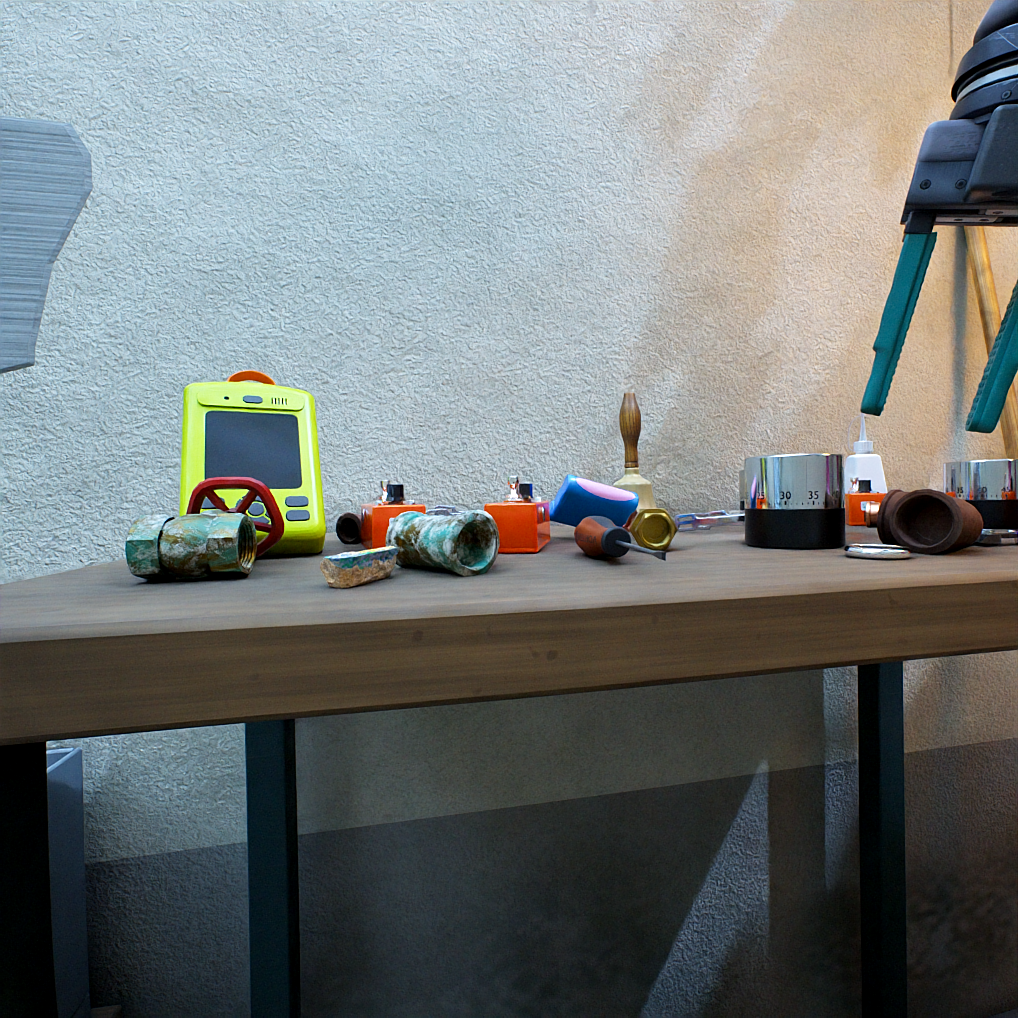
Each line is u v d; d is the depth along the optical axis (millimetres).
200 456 363
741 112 756
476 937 684
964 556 318
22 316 583
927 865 822
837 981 790
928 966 823
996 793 848
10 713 176
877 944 721
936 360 823
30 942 216
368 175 656
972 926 839
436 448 673
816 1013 783
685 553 362
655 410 731
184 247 616
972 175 250
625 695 723
